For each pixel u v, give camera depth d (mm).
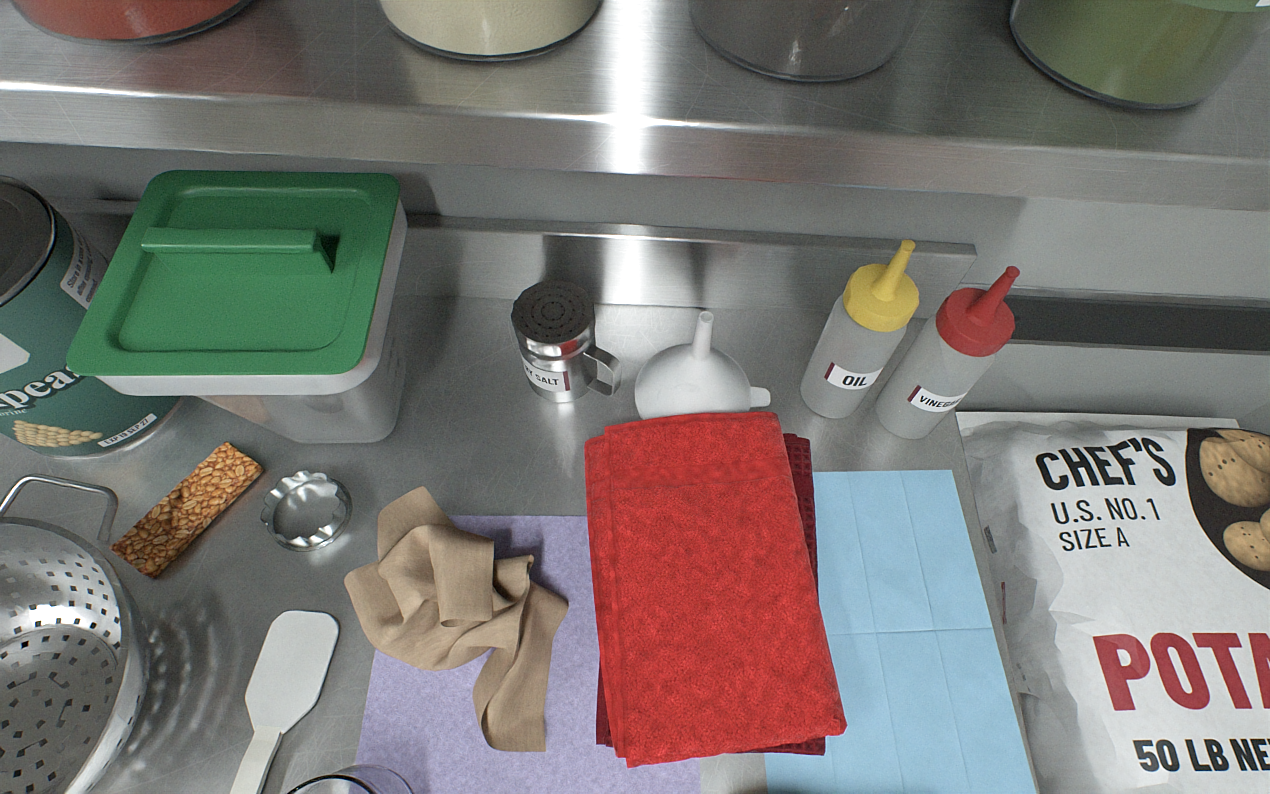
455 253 620
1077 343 768
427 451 595
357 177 492
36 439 537
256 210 481
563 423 617
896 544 579
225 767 468
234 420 598
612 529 542
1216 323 725
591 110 225
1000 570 724
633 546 535
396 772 471
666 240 603
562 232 598
